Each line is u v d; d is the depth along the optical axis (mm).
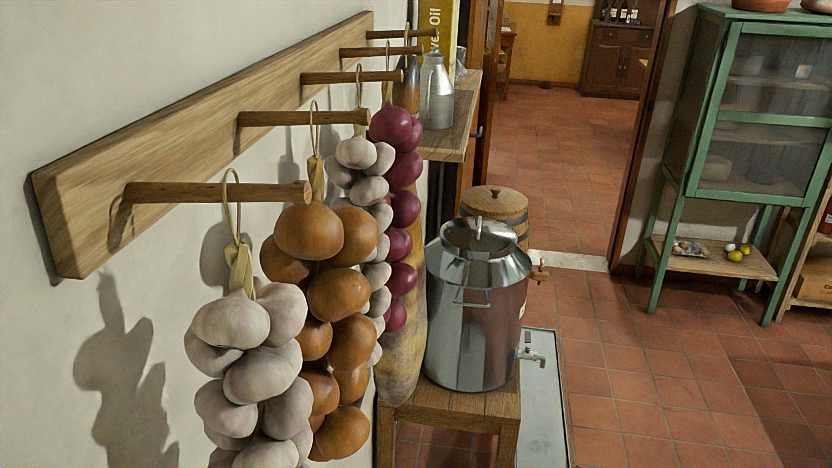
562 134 6008
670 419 2457
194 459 573
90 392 404
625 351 2855
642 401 2547
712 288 3412
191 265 527
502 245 1531
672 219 2891
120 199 383
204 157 490
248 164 629
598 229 4055
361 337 630
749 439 2374
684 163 2789
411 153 916
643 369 2739
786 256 2897
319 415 644
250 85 566
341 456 678
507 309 1556
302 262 592
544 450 1886
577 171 5060
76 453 396
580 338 2934
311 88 753
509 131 6030
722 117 2622
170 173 440
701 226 3314
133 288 442
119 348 432
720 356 2848
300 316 430
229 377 408
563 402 2073
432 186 2767
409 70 1039
